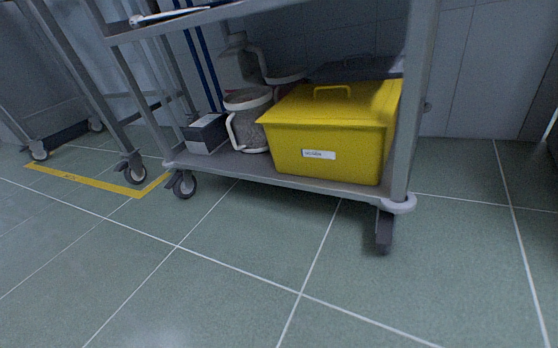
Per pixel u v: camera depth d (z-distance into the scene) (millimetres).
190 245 721
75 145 1706
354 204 719
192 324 532
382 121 442
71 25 1472
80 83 852
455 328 431
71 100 1648
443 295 477
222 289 584
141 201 964
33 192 1232
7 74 1493
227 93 960
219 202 857
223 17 434
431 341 423
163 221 836
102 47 1464
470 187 681
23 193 1246
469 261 519
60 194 1154
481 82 757
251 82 885
